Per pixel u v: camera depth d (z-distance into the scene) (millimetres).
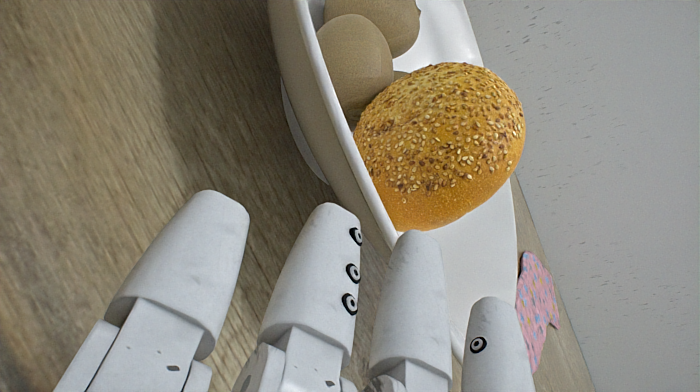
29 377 123
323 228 88
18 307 125
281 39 178
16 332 123
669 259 597
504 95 188
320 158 192
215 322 65
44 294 131
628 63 554
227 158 203
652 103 558
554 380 524
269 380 63
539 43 587
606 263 626
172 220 73
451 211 183
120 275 150
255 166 216
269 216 215
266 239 209
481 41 607
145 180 167
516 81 610
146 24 187
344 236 89
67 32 158
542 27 579
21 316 125
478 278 248
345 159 159
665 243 593
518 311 460
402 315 87
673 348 631
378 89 218
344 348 74
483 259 265
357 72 212
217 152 199
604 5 549
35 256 132
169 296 62
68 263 138
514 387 89
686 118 550
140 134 171
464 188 179
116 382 53
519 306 467
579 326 670
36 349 126
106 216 152
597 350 672
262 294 198
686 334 621
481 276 250
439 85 189
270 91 241
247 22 241
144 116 174
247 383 67
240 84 223
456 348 172
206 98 203
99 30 168
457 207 182
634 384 663
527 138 620
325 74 152
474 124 179
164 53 190
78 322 136
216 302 66
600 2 549
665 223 587
